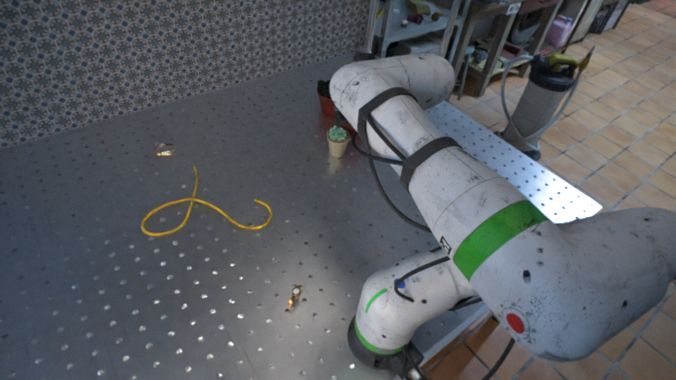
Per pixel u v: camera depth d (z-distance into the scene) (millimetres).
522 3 2893
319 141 1463
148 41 1359
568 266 404
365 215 1226
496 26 3764
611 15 4575
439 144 530
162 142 1382
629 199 2676
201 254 1074
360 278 1065
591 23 4360
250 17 1531
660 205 2661
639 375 1815
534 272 409
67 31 1197
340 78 647
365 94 608
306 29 1724
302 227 1170
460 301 867
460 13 3279
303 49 1782
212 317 951
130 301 961
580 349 390
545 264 408
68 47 1225
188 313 953
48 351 862
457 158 512
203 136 1424
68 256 1033
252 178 1296
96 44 1267
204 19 1428
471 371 1763
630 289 406
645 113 3515
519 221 439
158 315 943
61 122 1352
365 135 605
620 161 2973
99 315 930
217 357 887
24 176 1214
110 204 1167
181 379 847
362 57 893
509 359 1817
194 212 1174
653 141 3207
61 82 1275
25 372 828
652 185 2807
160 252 1067
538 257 414
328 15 1748
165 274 1021
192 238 1108
